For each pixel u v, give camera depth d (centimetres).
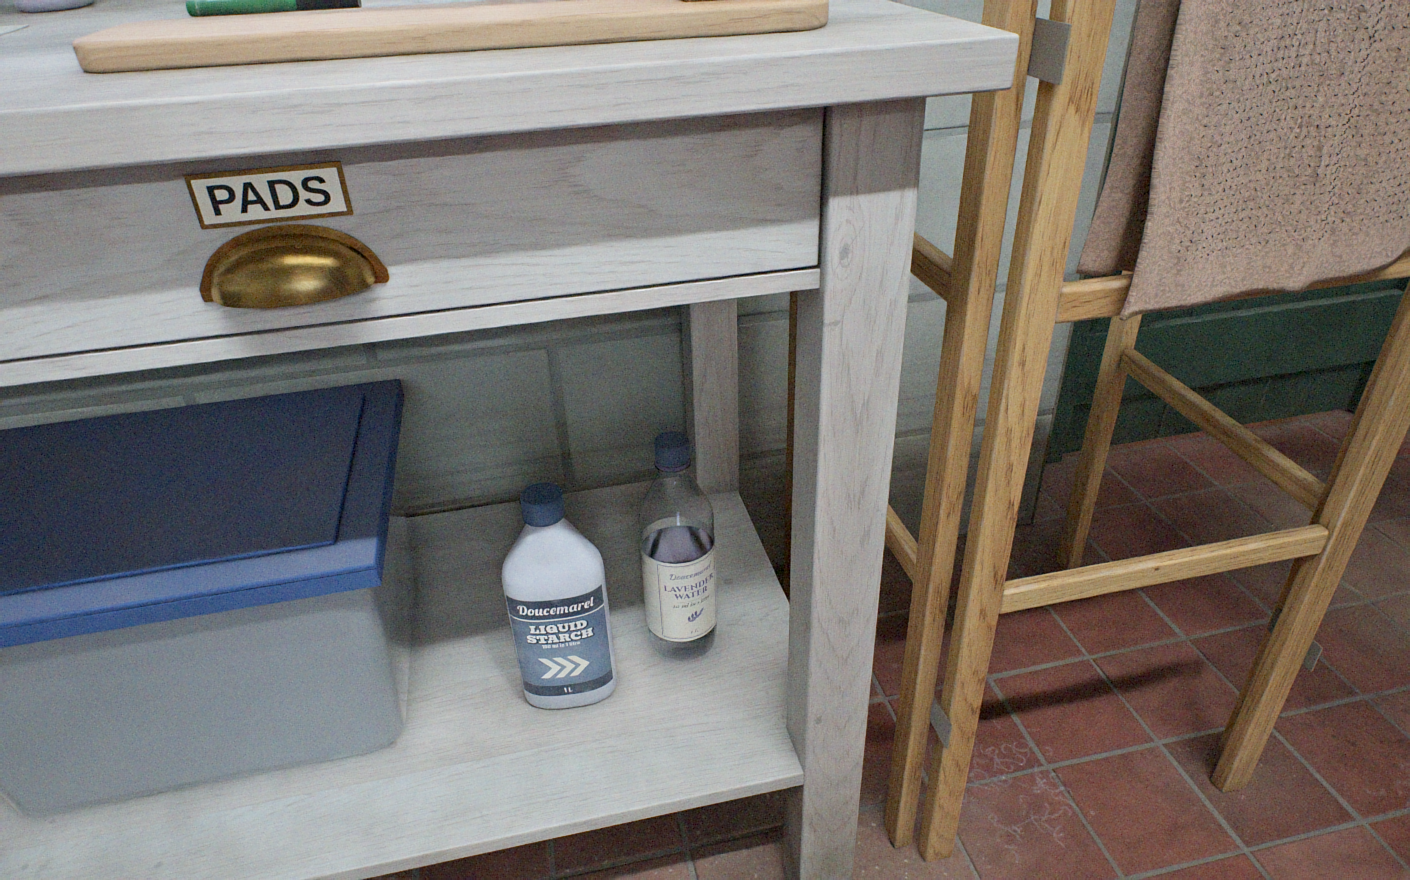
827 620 74.7
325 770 87.2
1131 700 121.5
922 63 49.0
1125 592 139.6
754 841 105.6
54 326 50.5
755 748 87.6
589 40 51.3
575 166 52.1
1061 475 167.0
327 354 112.3
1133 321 120.4
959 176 118.2
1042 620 135.0
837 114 53.0
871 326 61.0
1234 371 167.2
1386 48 60.6
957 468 76.0
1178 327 158.9
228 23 53.0
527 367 118.9
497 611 105.6
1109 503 159.2
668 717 91.2
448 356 115.9
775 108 48.5
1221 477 164.7
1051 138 59.5
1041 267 64.5
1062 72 56.3
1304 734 115.8
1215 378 167.1
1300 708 119.5
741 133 53.2
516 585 83.7
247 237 50.0
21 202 47.0
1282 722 117.5
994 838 104.9
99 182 47.3
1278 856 101.8
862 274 58.8
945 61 49.2
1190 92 59.1
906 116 53.9
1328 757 112.7
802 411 68.0
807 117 53.6
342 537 76.7
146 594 71.3
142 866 79.2
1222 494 160.2
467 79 44.5
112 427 93.5
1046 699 122.2
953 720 89.7
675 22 51.4
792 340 112.4
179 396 111.0
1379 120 62.7
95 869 79.1
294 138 44.2
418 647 101.0
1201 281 67.0
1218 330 161.3
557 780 85.3
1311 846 102.7
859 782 87.3
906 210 57.1
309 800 84.4
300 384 113.4
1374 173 64.5
